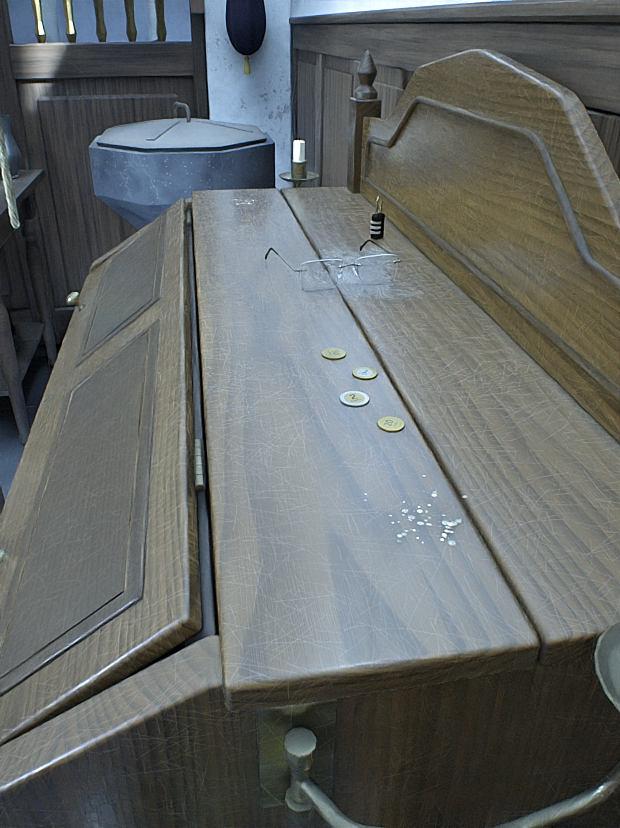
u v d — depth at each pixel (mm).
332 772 391
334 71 1744
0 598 525
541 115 589
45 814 373
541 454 504
